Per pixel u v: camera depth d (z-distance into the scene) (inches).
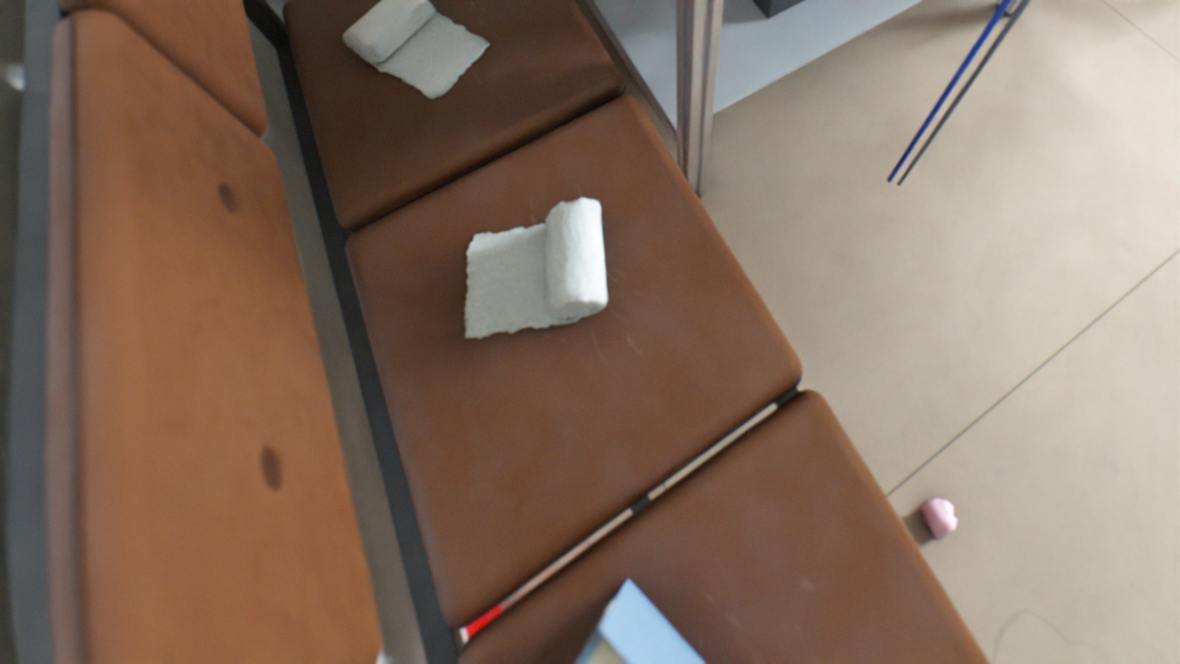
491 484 22.43
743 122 49.86
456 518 21.88
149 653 8.72
